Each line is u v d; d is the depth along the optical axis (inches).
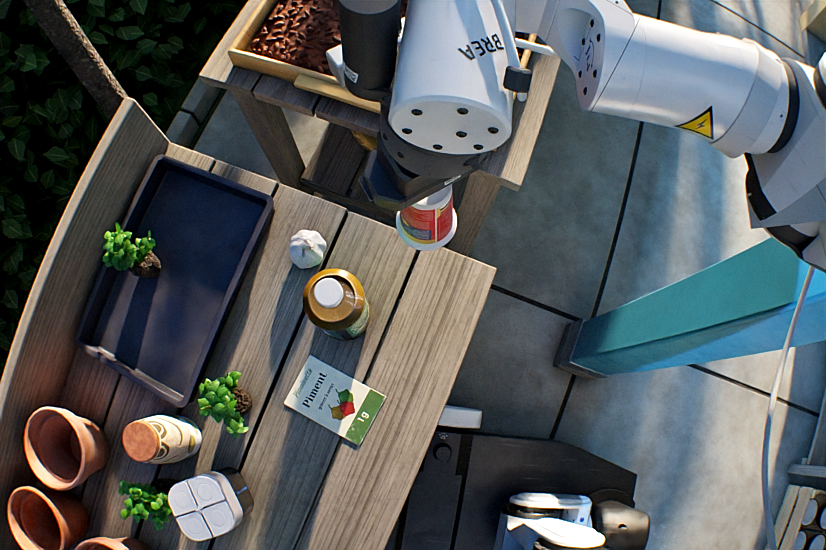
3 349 49.70
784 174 10.44
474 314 27.94
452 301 28.11
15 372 21.76
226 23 68.66
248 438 26.32
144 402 26.70
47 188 47.61
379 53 11.45
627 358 41.24
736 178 64.65
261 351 27.46
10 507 21.09
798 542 49.68
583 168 64.72
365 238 28.96
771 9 73.77
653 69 9.84
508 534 40.77
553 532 31.60
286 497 25.56
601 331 46.71
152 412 26.57
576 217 63.12
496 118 9.96
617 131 66.10
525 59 33.39
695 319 28.65
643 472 55.34
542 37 12.57
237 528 25.06
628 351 38.80
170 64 63.57
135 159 27.53
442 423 49.82
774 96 9.33
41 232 50.68
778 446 55.17
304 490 25.67
